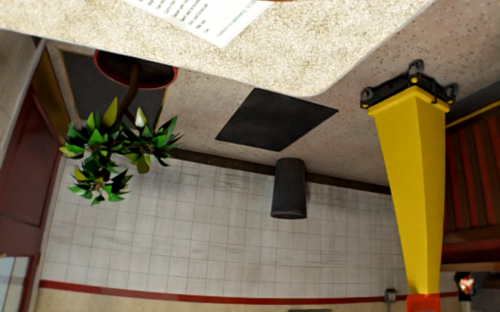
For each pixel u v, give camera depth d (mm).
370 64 1484
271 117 2078
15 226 1447
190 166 2743
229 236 2683
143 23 279
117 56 1130
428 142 1410
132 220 2427
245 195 2851
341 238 3086
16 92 1205
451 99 1532
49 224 2056
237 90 1799
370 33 275
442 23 1171
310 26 275
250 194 2872
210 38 293
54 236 2167
